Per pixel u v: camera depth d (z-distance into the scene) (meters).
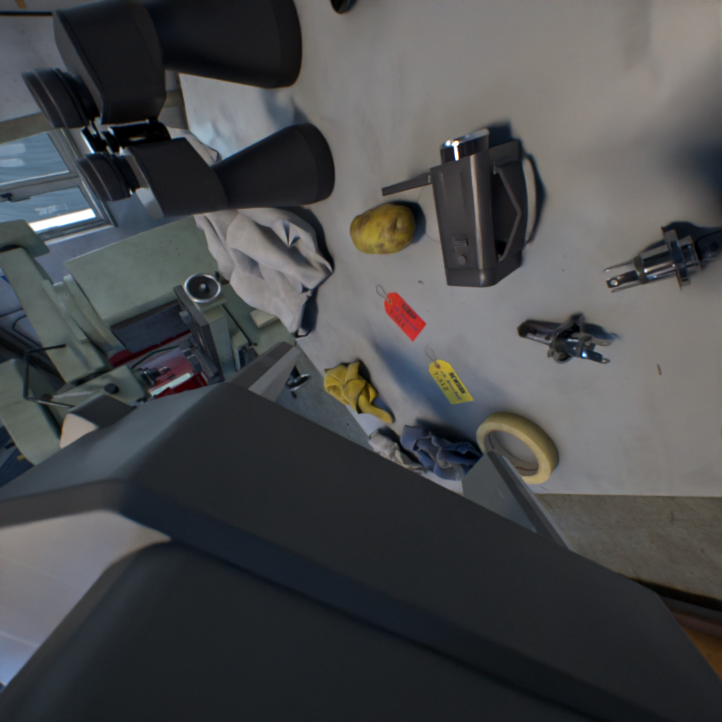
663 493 0.318
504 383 0.399
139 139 0.350
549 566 0.050
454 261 0.290
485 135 0.236
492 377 0.409
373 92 0.327
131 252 1.692
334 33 0.326
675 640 0.050
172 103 2.180
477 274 0.279
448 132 0.292
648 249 0.230
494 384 0.413
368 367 0.654
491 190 0.244
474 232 0.261
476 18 0.235
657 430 0.291
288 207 0.564
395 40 0.285
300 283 0.604
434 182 0.264
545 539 0.056
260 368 0.082
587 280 0.270
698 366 0.243
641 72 0.190
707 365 0.239
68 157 2.240
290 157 0.390
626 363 0.281
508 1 0.217
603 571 0.057
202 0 0.305
